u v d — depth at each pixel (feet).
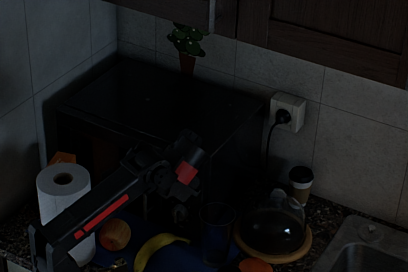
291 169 7.124
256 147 7.206
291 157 7.344
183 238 6.769
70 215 4.835
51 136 7.267
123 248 6.730
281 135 7.280
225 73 7.260
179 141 5.229
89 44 7.340
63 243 4.792
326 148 7.099
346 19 5.186
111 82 7.223
